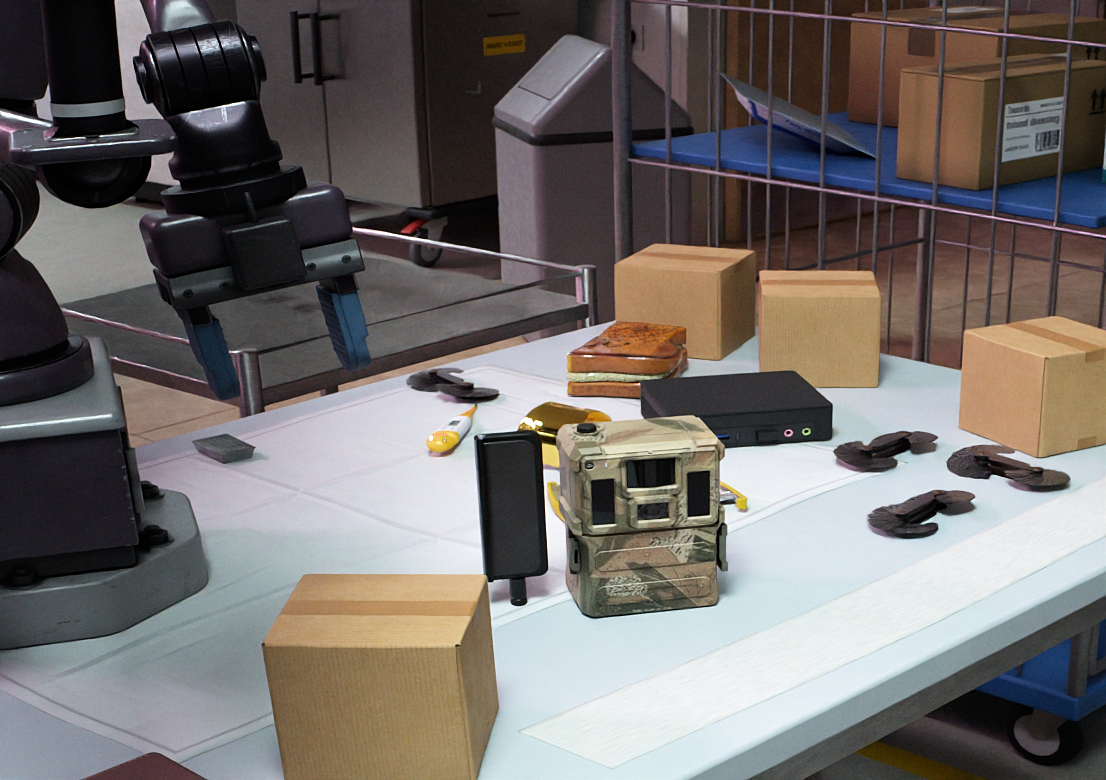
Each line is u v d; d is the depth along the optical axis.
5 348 1.143
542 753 1.087
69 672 1.156
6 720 1.095
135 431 3.934
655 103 4.292
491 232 5.767
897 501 1.488
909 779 2.658
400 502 1.449
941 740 2.769
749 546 1.391
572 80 4.206
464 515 1.428
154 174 5.885
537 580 1.318
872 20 2.271
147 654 1.185
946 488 1.520
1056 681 2.583
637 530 1.237
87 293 5.013
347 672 1.004
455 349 1.890
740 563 1.361
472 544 1.375
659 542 1.248
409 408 1.666
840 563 1.367
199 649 1.195
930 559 1.378
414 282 2.091
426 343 1.862
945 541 1.414
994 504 1.490
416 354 1.850
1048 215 2.264
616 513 1.226
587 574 1.245
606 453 1.203
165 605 1.248
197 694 1.136
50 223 5.852
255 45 0.884
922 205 2.349
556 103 4.200
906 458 1.584
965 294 3.231
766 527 1.427
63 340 1.185
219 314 1.952
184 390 1.752
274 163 0.911
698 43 5.302
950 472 1.555
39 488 1.151
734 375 1.670
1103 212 2.254
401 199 5.189
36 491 1.151
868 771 2.675
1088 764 2.717
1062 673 2.607
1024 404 1.583
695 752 1.096
